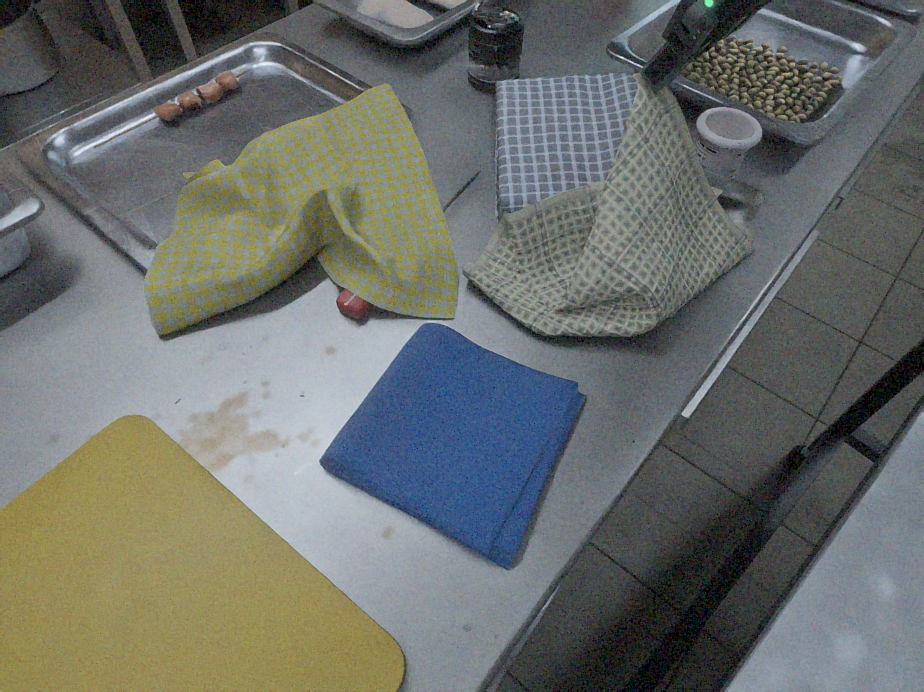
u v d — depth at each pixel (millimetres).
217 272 496
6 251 514
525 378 478
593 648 1150
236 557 390
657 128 493
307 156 598
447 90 721
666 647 966
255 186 552
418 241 552
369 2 802
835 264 1748
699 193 532
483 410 460
